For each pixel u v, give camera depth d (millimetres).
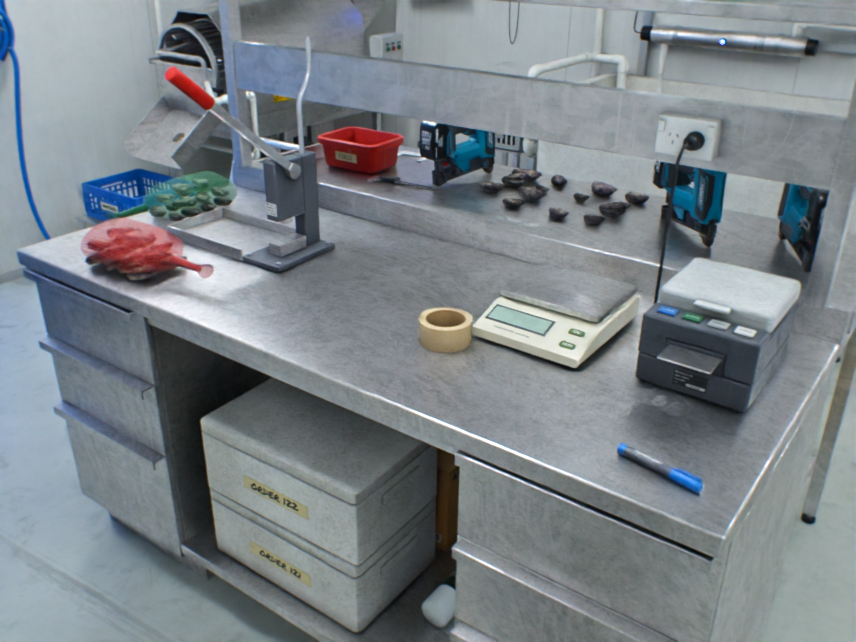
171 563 2308
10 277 4071
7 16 3636
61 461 2733
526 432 1319
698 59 4094
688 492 1184
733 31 3821
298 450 1812
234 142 2420
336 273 1899
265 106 4187
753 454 1271
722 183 2010
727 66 4024
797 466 1566
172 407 1969
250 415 1937
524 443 1291
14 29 3770
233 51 2294
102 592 2206
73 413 2174
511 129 1856
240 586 2007
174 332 1791
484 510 1397
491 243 2026
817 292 1577
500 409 1380
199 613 2144
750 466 1242
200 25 4295
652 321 1405
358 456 1794
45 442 2830
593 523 1224
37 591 2207
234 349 1614
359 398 1441
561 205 2368
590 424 1341
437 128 2407
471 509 1415
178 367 1951
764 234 2166
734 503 1163
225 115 1682
